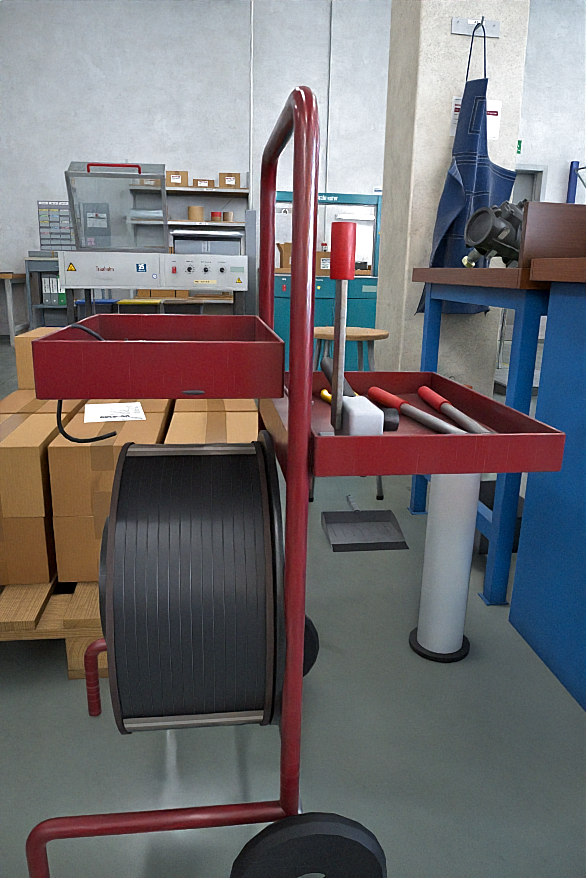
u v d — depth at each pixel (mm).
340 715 1197
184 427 1480
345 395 768
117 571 706
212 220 6576
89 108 6575
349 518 2113
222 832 936
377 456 662
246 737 1134
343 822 738
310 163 579
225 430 1460
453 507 1291
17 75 6400
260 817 775
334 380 716
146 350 626
